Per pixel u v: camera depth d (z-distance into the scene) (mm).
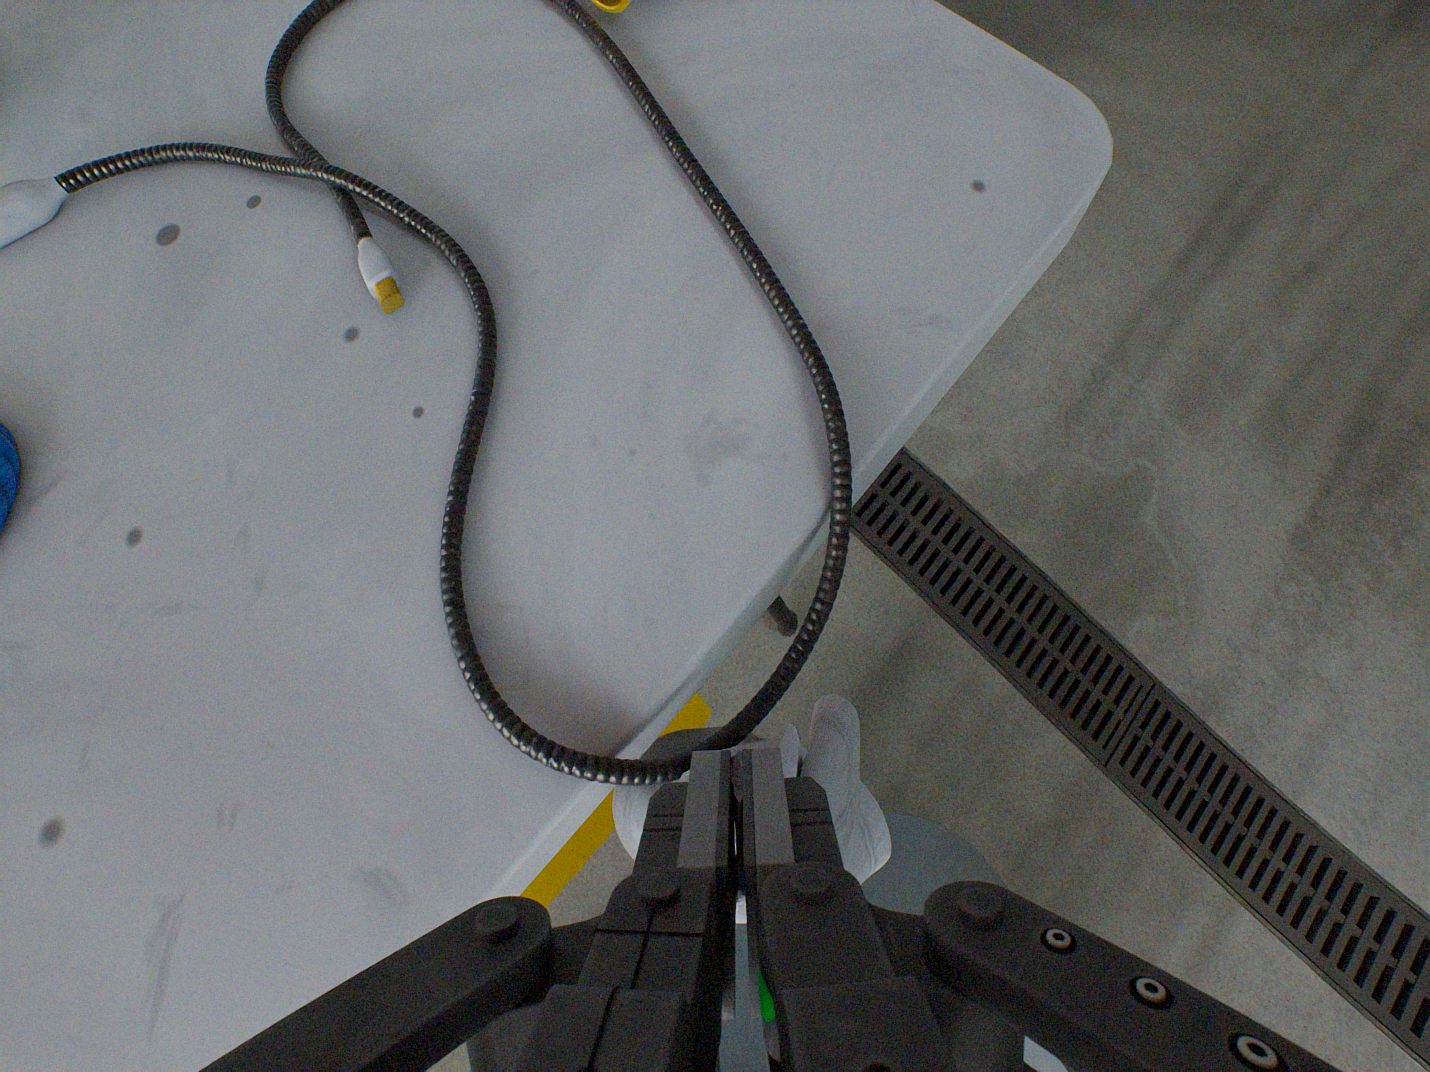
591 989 59
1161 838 874
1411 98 1290
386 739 223
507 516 247
